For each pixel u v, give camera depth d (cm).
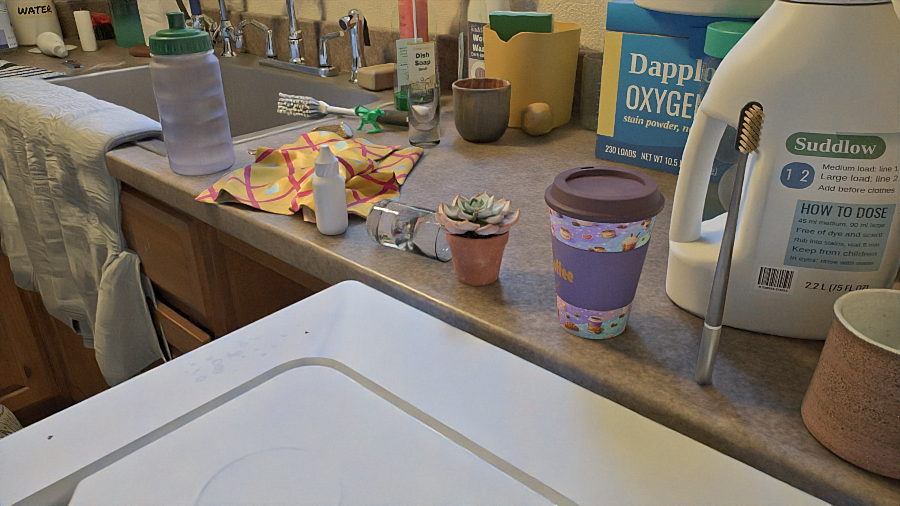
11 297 158.6
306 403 43.7
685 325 52.4
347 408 43.2
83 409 43.5
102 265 111.3
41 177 116.6
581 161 89.2
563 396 43.9
